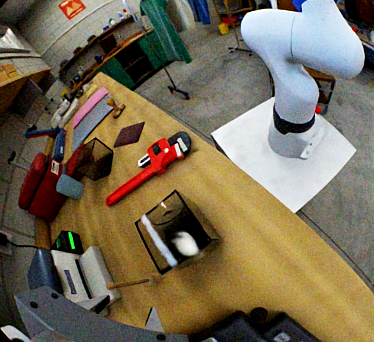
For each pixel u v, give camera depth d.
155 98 2.212
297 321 0.109
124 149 0.397
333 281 0.118
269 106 0.529
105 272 0.233
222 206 0.239
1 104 0.256
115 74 2.243
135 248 0.254
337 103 1.116
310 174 0.370
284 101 0.283
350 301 0.080
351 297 0.083
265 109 0.529
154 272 0.221
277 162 0.426
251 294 0.160
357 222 0.657
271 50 0.203
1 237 0.148
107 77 0.983
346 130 0.973
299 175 0.383
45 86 0.936
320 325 0.084
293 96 0.252
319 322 0.089
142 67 2.972
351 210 0.721
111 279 0.229
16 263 0.165
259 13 0.164
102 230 0.299
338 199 0.807
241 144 0.497
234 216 0.225
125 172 0.353
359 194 0.729
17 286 0.110
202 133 1.530
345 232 0.680
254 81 1.657
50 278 0.143
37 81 0.735
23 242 0.247
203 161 0.290
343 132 0.981
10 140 0.385
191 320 0.162
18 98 0.449
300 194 0.360
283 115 0.318
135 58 2.549
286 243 0.179
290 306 0.128
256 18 0.171
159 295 0.198
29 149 0.534
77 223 0.343
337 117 1.061
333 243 0.694
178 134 0.314
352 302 0.076
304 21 0.114
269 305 0.142
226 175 0.261
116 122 0.493
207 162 0.286
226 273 0.188
